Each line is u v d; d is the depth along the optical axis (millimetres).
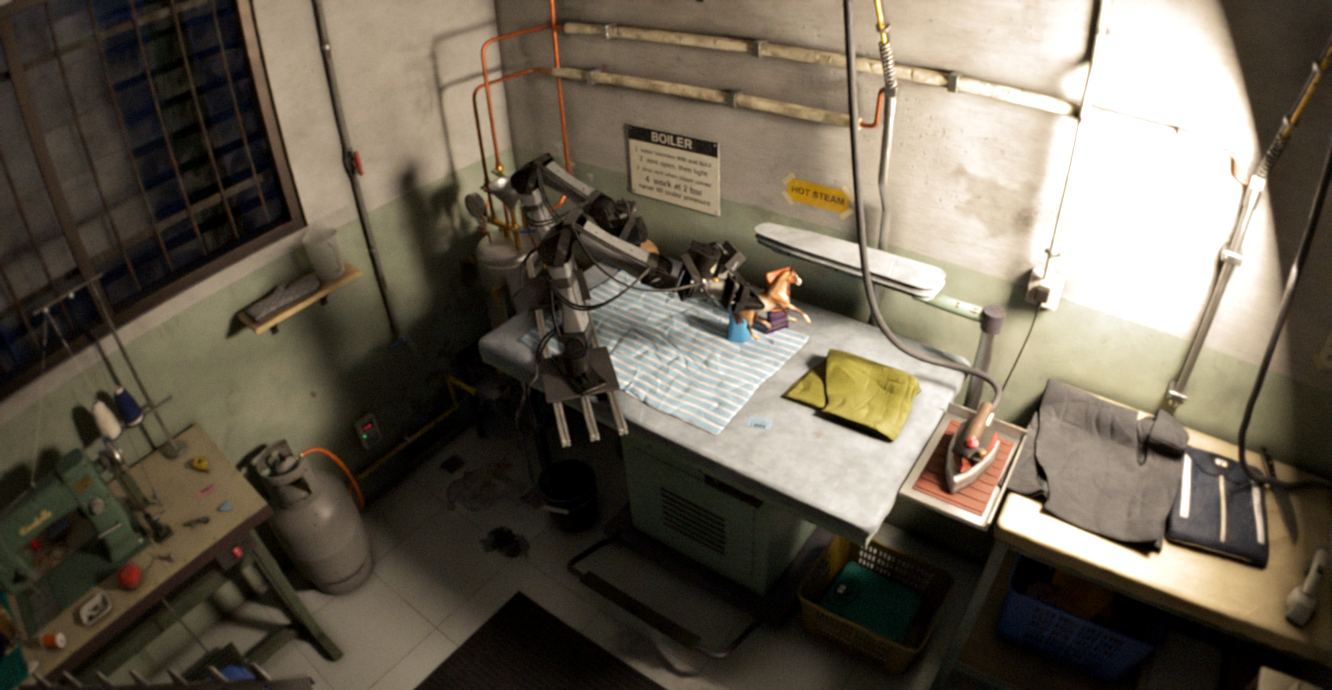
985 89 1546
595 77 2203
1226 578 1255
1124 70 1372
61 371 1434
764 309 1738
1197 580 1262
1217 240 1418
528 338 2018
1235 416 1572
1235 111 1262
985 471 1555
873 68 1679
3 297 1828
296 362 2140
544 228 2041
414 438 2668
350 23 1912
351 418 2406
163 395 1739
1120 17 1319
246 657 1879
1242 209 1349
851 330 2039
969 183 1735
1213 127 1309
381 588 2259
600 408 1785
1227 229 1391
